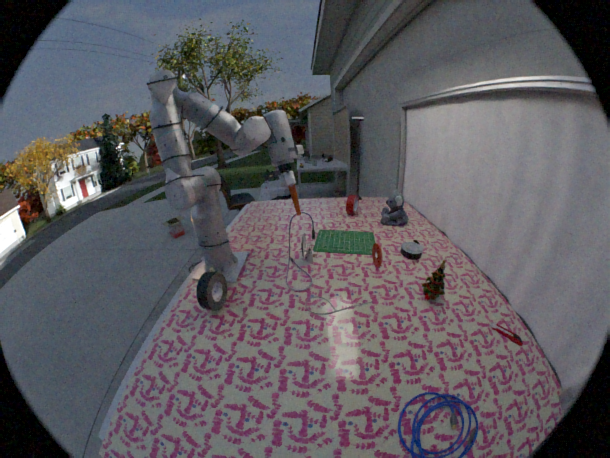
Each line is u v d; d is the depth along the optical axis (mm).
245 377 376
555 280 220
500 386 197
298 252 887
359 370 380
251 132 561
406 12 676
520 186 383
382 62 1492
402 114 1196
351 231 1031
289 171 670
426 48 783
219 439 218
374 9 945
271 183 3643
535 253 322
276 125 606
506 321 359
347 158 3135
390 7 711
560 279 199
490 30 251
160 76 378
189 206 556
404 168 1401
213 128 592
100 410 400
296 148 671
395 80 1379
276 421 275
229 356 429
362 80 2217
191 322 527
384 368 372
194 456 162
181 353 417
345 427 252
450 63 652
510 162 409
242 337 490
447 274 640
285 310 585
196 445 190
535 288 300
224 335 493
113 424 143
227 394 328
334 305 590
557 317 173
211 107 553
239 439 226
